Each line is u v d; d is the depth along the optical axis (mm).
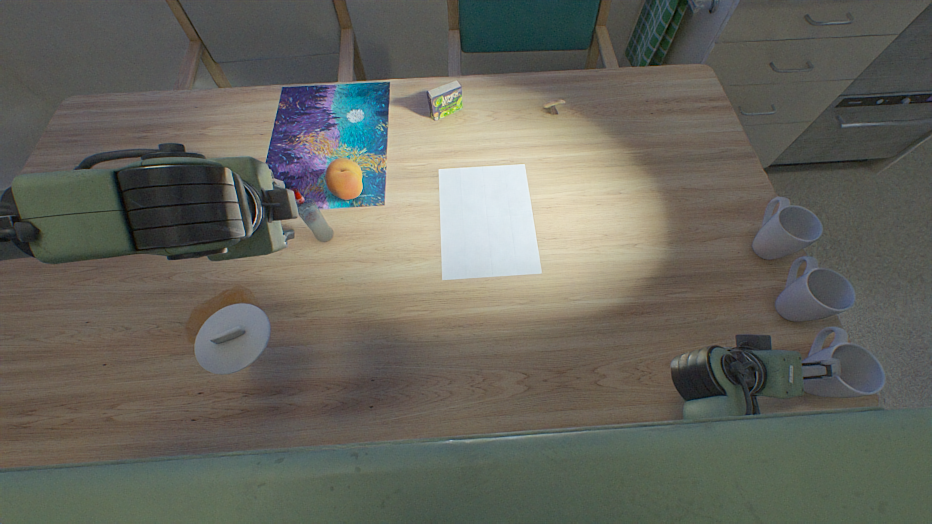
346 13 1280
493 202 880
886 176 1870
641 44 1500
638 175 914
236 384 703
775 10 1111
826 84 1363
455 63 1236
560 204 877
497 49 1363
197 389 699
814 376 550
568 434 97
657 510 87
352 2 1562
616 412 680
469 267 807
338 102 1024
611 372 711
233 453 104
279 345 735
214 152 948
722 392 455
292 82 1864
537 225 853
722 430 95
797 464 91
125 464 96
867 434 94
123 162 935
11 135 1709
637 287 786
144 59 1711
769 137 1586
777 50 1228
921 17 1176
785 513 87
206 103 1024
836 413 102
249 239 378
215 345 577
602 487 89
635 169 922
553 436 96
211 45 1300
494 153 945
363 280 795
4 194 248
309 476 90
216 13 1222
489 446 94
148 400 691
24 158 1754
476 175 914
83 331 748
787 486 89
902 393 1424
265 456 95
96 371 714
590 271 802
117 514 87
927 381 1442
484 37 1324
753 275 798
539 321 755
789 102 1425
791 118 1499
